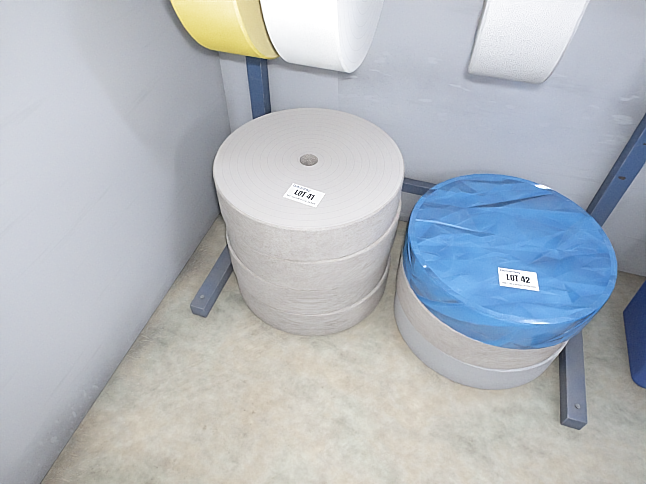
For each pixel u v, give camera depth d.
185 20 0.769
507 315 1.053
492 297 1.084
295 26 0.706
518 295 1.087
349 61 0.809
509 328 1.061
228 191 1.154
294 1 0.668
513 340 1.093
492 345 1.142
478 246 1.186
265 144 1.282
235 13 0.719
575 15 0.594
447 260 1.158
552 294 1.089
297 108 1.401
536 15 0.608
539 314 1.054
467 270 1.136
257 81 1.451
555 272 1.131
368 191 1.154
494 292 1.093
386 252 1.293
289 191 1.152
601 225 1.427
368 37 0.916
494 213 1.265
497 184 1.348
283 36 0.735
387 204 1.131
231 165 1.221
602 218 1.408
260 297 1.348
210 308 1.482
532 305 1.070
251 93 1.491
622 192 1.326
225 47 0.831
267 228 1.093
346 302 1.333
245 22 0.747
